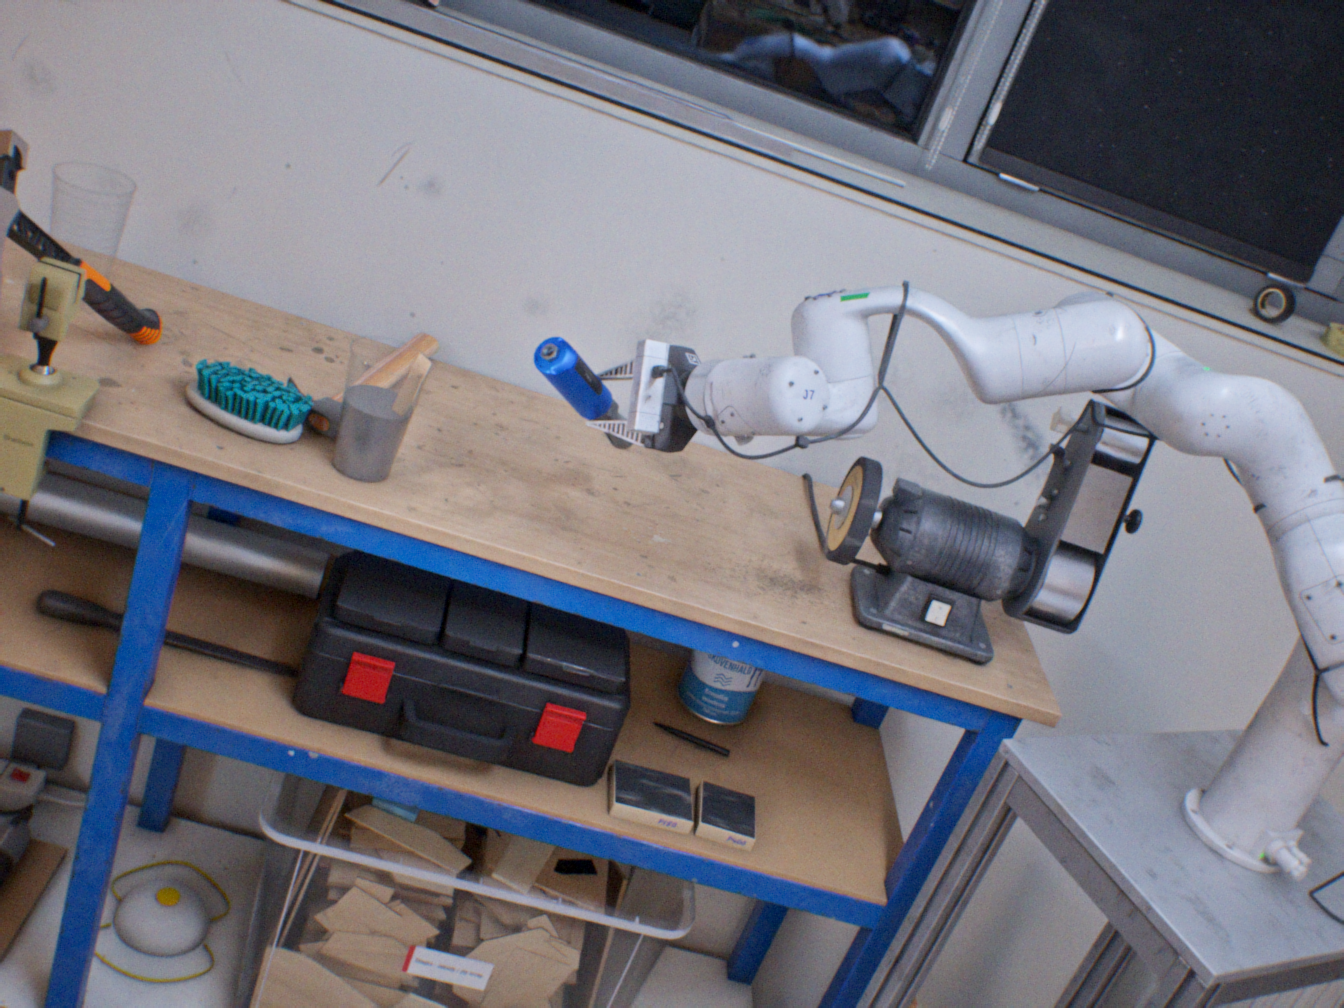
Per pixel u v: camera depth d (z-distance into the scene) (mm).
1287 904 1493
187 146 1828
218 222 1872
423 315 1932
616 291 1921
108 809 1705
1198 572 2125
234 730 1659
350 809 1975
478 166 1845
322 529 1544
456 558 1562
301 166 1842
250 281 1908
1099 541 1646
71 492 1834
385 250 1892
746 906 2395
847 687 1643
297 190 1855
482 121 1820
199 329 1744
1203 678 2208
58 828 2133
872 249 1901
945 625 1676
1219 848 1532
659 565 1630
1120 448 1626
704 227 1884
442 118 1817
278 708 1705
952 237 1895
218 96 1801
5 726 2217
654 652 2100
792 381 1340
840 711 2136
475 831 2144
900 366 1974
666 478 1835
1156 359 1482
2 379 1441
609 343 1954
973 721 1666
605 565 1588
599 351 1958
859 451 2030
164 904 2009
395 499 1554
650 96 1810
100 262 1811
